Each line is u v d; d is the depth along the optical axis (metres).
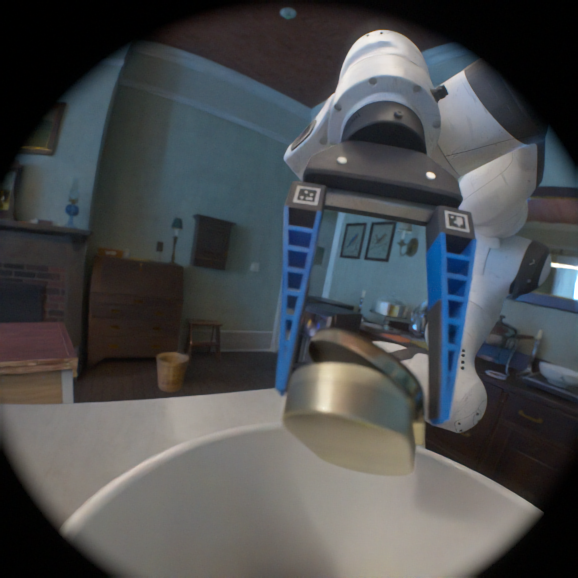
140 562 0.157
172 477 0.177
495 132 0.218
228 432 0.211
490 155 0.243
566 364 1.366
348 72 0.199
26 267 2.117
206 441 0.197
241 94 3.081
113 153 2.580
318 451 0.141
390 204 0.165
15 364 0.815
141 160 2.738
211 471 0.205
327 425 0.102
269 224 3.696
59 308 2.343
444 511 0.213
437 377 0.120
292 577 0.267
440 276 0.139
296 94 3.219
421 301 2.196
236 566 0.243
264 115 3.293
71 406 0.744
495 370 1.443
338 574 0.260
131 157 2.680
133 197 2.791
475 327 0.507
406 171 0.161
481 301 0.531
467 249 0.149
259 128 3.281
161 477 0.169
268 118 3.329
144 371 2.704
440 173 0.162
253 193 3.479
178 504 0.185
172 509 0.181
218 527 0.221
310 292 4.116
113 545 0.133
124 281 2.570
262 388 2.838
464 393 0.404
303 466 0.246
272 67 2.752
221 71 2.847
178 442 0.710
